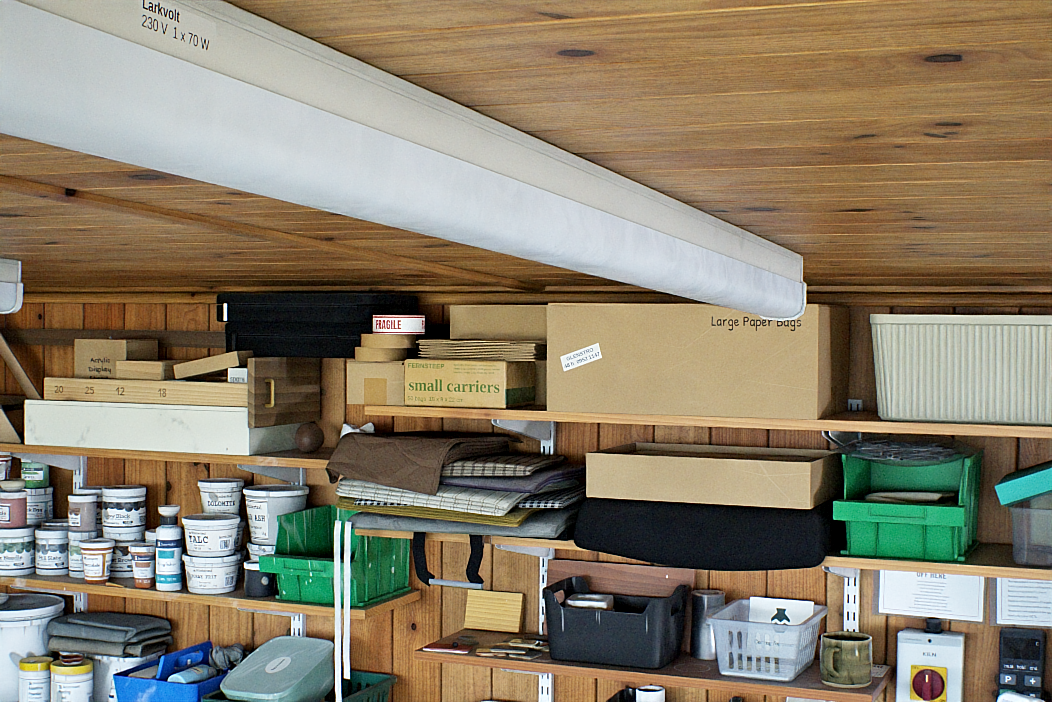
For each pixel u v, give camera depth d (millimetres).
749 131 1209
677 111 1132
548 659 2836
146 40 772
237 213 1882
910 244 2027
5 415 3278
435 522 2770
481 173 1148
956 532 2508
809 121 1157
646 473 2672
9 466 3474
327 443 3249
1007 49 901
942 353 2483
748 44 910
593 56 955
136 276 3052
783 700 2892
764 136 1230
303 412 3177
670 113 1141
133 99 755
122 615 3392
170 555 3110
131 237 2229
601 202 1411
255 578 3054
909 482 2770
